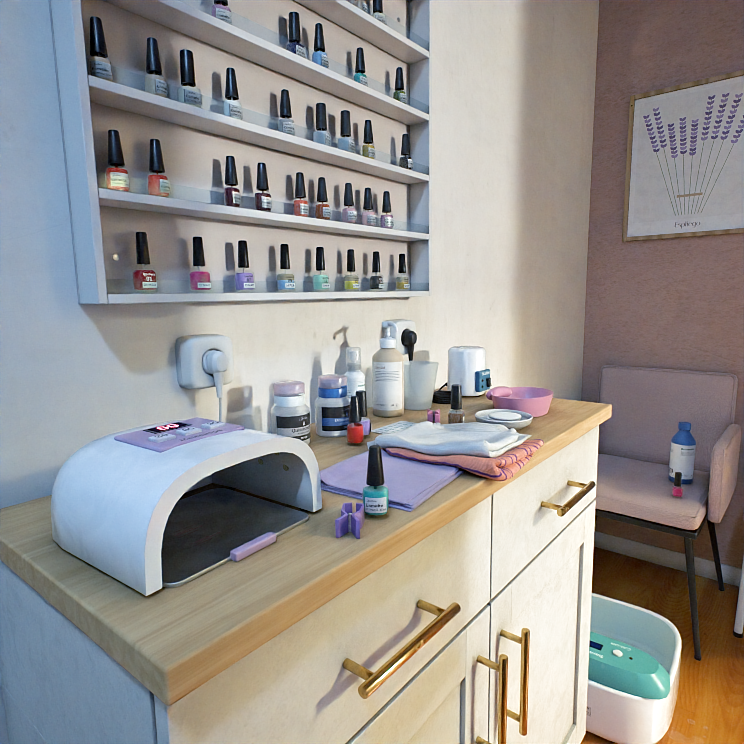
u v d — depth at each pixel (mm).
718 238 1901
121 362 725
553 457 929
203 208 738
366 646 546
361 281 1090
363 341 1120
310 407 1014
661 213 1996
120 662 386
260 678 436
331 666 505
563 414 1032
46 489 665
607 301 2160
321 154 925
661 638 1548
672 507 1590
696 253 1948
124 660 381
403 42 1053
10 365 625
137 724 399
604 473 1892
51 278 651
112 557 447
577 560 1112
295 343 970
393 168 1059
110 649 395
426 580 628
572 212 2015
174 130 752
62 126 642
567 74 1866
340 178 1019
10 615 575
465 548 699
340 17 954
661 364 2064
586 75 2010
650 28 1955
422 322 1287
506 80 1520
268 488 615
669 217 1982
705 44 1859
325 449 824
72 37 599
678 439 1755
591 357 2226
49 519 580
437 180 1288
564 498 992
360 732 553
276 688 451
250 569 466
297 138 860
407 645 536
